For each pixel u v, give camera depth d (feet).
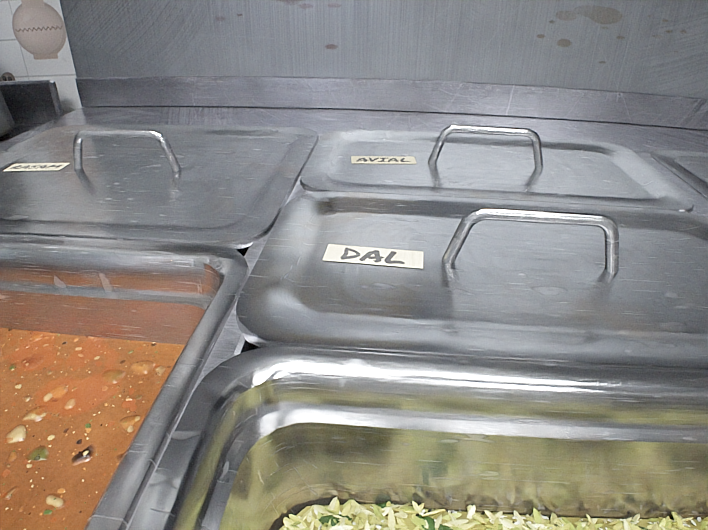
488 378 0.643
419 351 0.679
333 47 1.870
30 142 1.558
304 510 0.726
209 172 1.328
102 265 0.951
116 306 0.978
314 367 0.660
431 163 1.404
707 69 1.763
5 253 0.959
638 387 0.627
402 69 1.893
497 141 1.584
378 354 0.680
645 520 0.699
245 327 0.722
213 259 0.910
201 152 1.481
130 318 0.988
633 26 1.716
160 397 0.602
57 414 0.835
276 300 0.782
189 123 1.793
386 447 0.686
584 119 1.910
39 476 0.723
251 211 1.086
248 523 0.626
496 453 0.673
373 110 1.993
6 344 0.995
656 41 1.734
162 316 0.978
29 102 2.035
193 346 0.688
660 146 1.640
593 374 0.645
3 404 0.849
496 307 0.794
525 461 0.675
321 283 0.851
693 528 0.669
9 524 0.650
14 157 1.457
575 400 0.637
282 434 0.673
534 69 1.842
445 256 0.911
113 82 2.001
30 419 0.822
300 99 1.979
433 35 1.812
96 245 0.944
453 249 0.896
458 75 1.884
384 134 1.615
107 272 0.959
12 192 1.211
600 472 0.673
